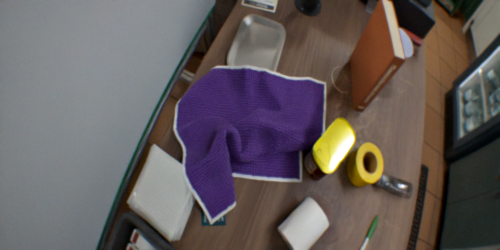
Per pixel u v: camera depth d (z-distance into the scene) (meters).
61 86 0.291
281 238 0.428
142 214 0.391
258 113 0.479
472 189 0.949
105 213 0.517
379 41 0.395
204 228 0.431
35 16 0.197
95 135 0.418
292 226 0.378
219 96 0.520
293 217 0.392
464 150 1.165
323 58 0.566
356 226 0.433
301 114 0.489
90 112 0.385
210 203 0.437
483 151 0.923
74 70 0.312
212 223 0.434
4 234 0.184
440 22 1.955
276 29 0.589
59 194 0.333
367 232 0.427
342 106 0.523
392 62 0.349
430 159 1.415
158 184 0.410
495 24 1.264
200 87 0.511
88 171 0.418
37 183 0.269
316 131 0.491
